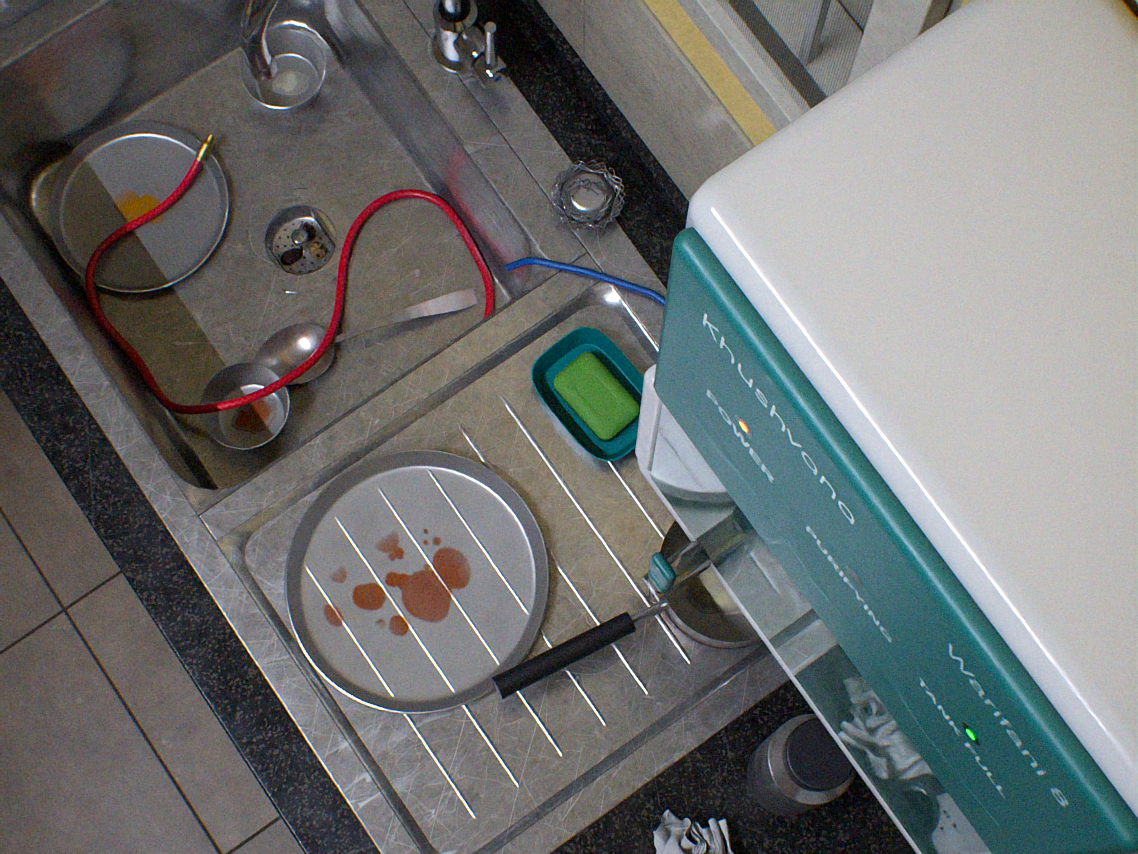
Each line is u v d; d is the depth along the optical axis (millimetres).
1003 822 965
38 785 2506
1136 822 795
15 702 2531
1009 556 805
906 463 816
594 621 1699
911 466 816
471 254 1970
